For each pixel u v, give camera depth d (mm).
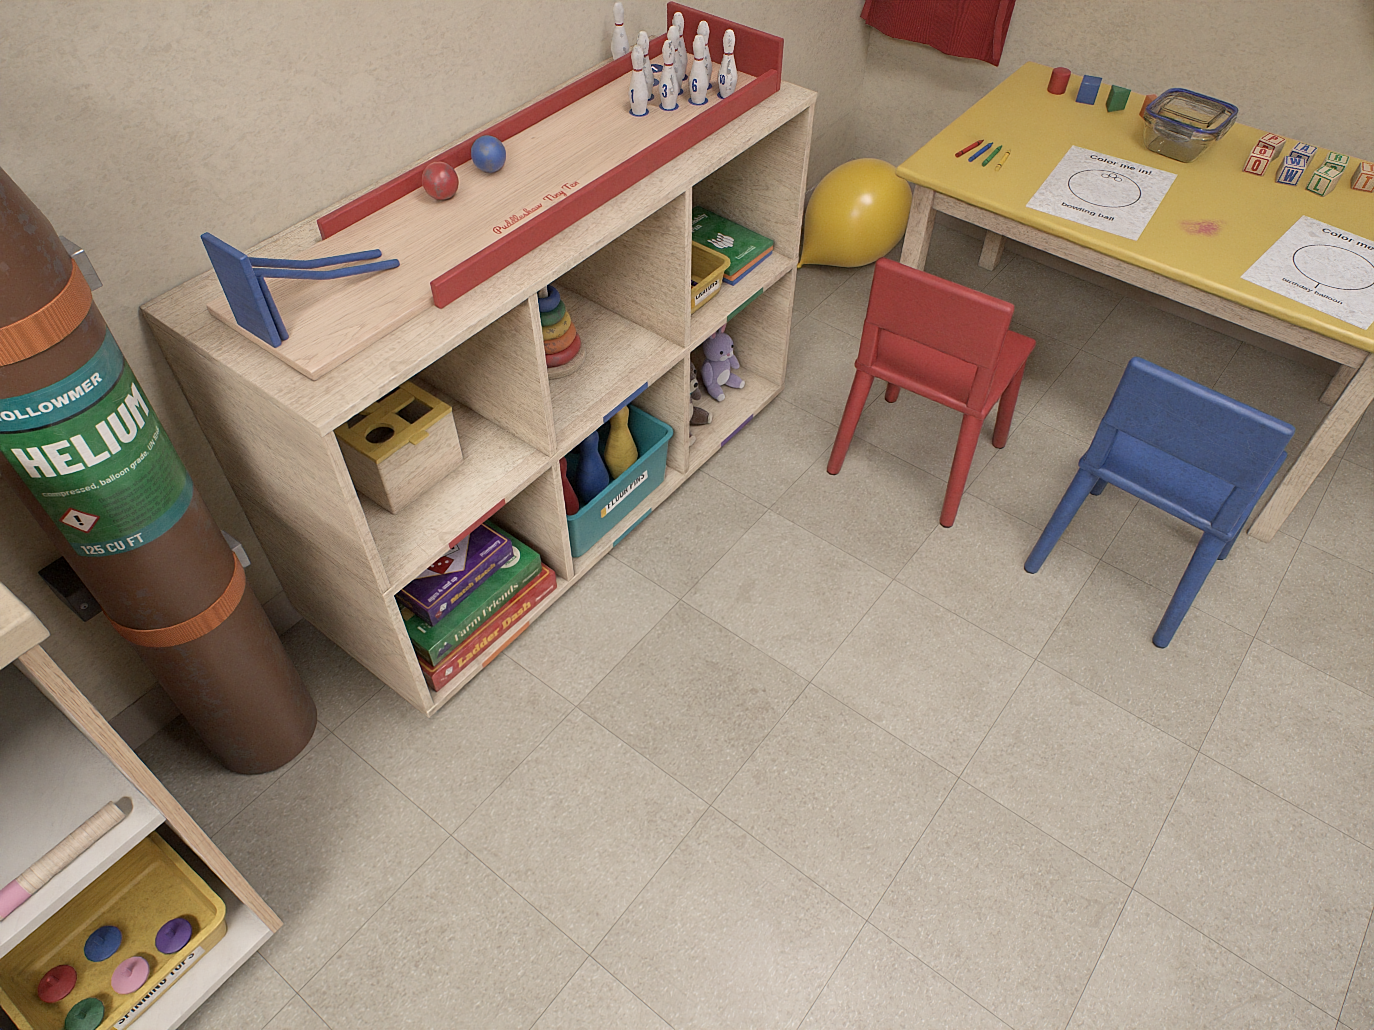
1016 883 1569
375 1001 1449
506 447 1641
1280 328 1767
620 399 1721
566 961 1487
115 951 1361
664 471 2029
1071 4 2250
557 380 1752
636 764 1699
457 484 1585
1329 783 1686
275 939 1506
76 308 1044
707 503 2098
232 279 1199
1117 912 1541
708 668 1827
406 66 1496
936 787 1675
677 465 2061
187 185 1312
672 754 1712
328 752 1711
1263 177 1986
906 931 1519
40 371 1033
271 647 1545
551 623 1892
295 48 1342
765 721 1755
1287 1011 1450
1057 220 1882
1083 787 1677
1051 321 2515
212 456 1552
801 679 1813
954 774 1691
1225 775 1694
